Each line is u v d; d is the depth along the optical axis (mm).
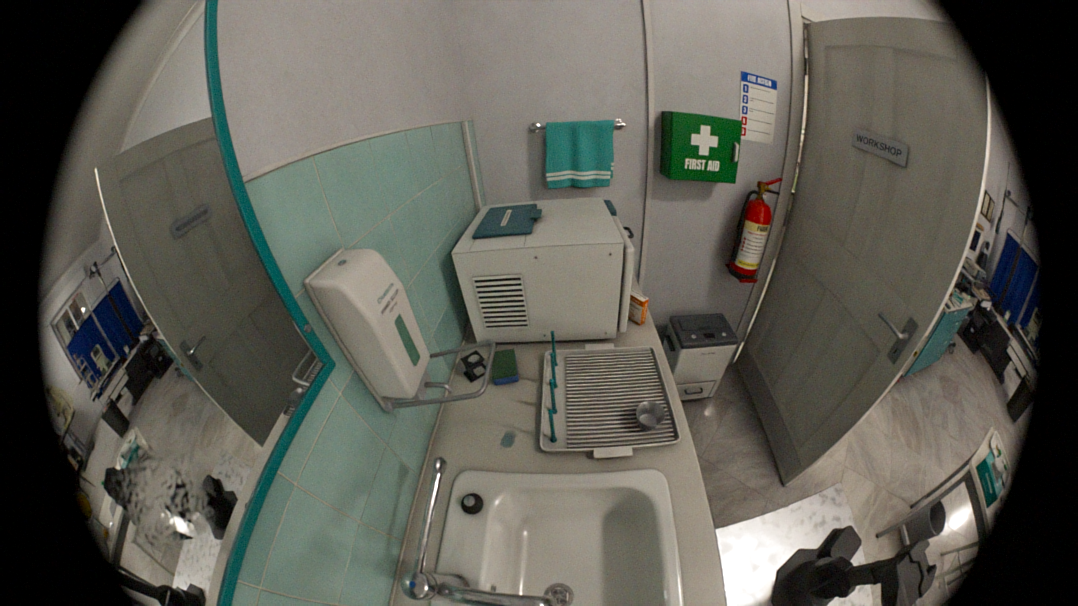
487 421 641
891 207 464
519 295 724
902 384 1122
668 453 528
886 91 305
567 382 700
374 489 376
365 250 348
